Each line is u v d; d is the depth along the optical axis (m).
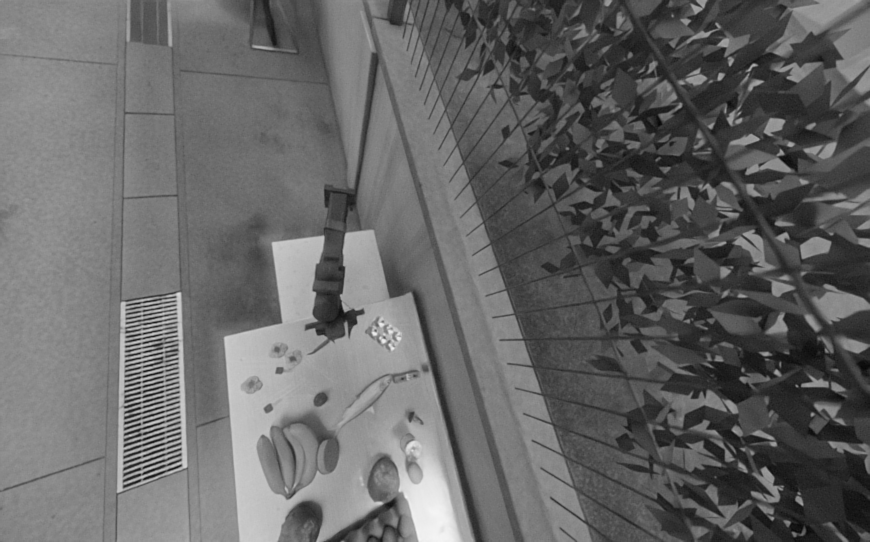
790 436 0.568
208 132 1.805
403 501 0.787
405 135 0.823
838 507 0.463
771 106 0.527
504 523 0.656
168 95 1.797
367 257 1.075
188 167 1.693
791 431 0.572
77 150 1.528
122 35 1.825
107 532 1.129
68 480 1.139
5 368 1.181
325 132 2.105
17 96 1.516
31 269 1.309
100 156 1.555
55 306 1.295
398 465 0.822
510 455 0.612
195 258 1.548
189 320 1.448
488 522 0.739
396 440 0.841
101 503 1.148
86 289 1.351
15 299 1.258
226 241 1.629
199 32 2.023
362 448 0.805
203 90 1.888
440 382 0.917
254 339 0.804
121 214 1.500
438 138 0.856
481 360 0.663
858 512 0.487
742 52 0.536
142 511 1.179
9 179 1.390
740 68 0.534
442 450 0.870
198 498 1.247
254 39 2.166
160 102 1.765
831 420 0.698
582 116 0.830
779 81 0.607
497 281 0.754
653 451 0.627
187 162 1.700
